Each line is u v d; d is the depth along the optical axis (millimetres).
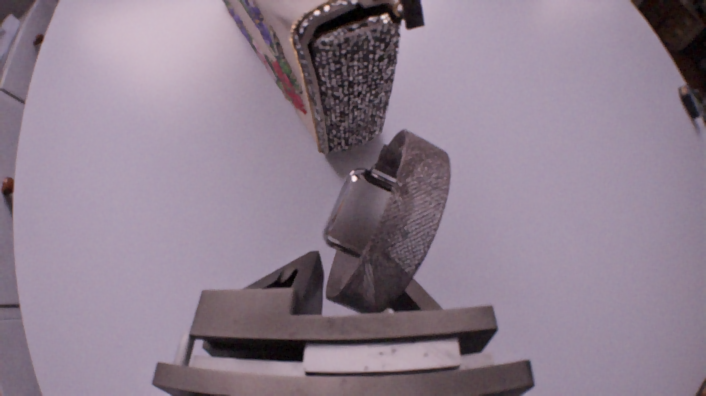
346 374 73
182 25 263
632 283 173
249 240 223
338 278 144
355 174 147
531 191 200
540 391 181
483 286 199
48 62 304
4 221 328
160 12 273
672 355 145
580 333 180
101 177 250
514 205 201
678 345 144
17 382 268
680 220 161
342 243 154
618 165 187
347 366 72
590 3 205
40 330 244
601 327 176
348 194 148
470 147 211
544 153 201
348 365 72
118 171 248
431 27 227
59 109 278
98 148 256
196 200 233
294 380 70
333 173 221
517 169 204
